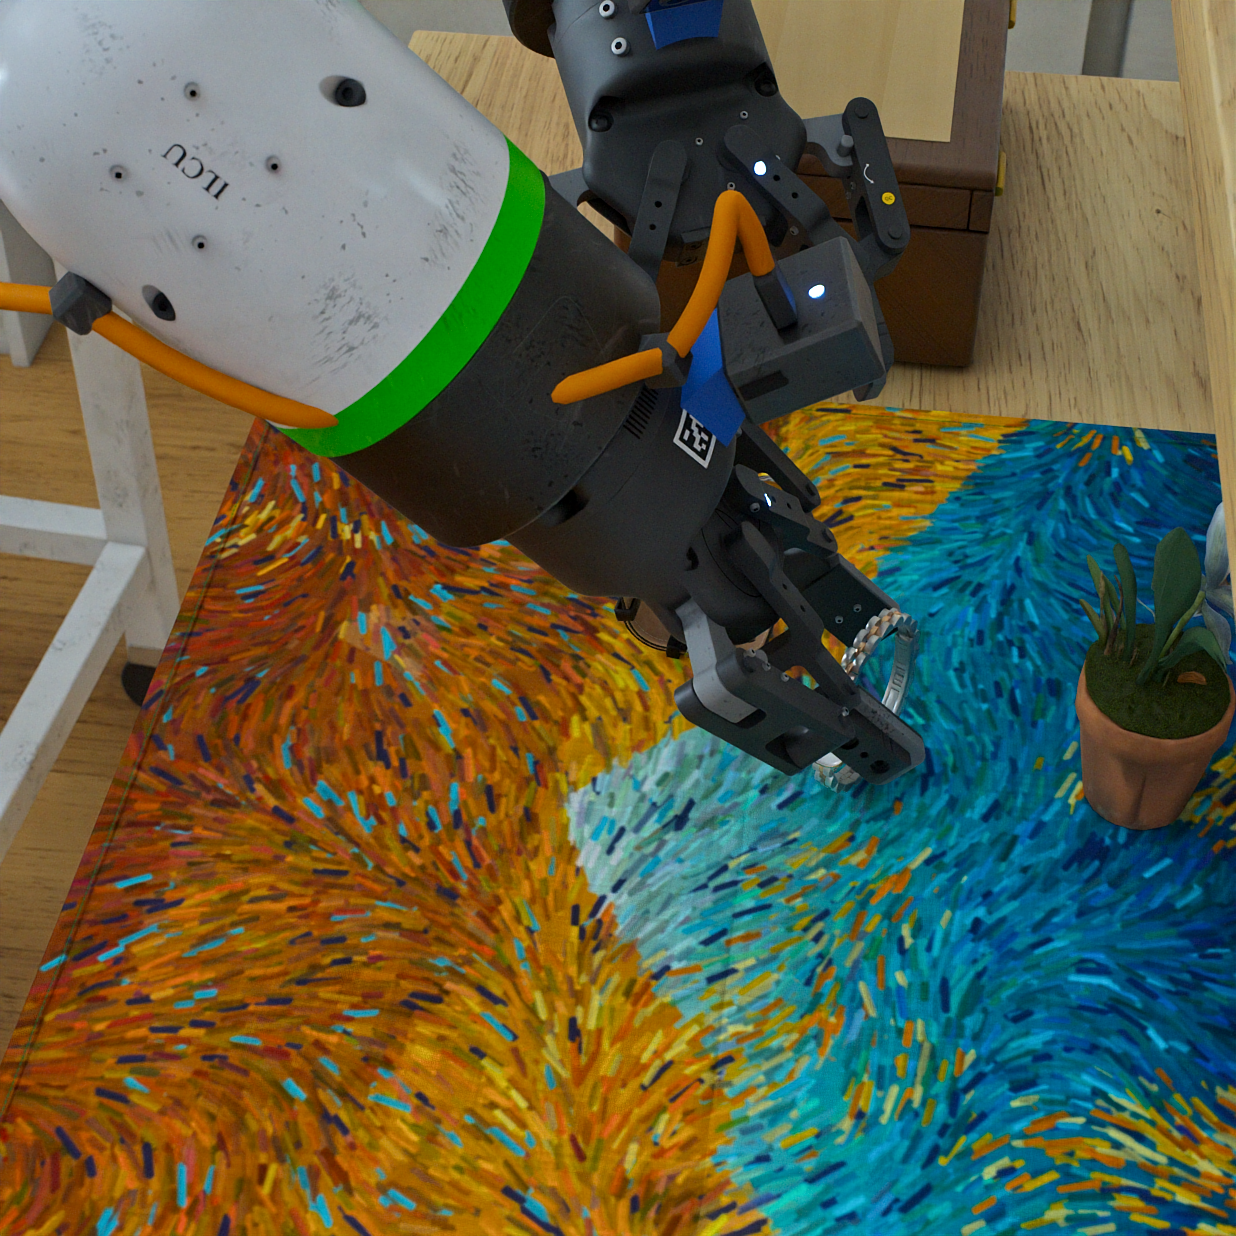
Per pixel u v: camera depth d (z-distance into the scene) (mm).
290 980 728
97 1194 671
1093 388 958
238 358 602
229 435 2319
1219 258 593
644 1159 680
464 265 599
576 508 659
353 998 723
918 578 869
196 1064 705
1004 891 755
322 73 572
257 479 912
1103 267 1023
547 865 764
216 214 567
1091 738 756
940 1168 677
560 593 862
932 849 769
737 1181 674
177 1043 710
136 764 797
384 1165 678
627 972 731
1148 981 728
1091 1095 696
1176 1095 696
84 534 1887
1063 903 752
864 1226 663
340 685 826
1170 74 2315
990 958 735
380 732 809
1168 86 1139
